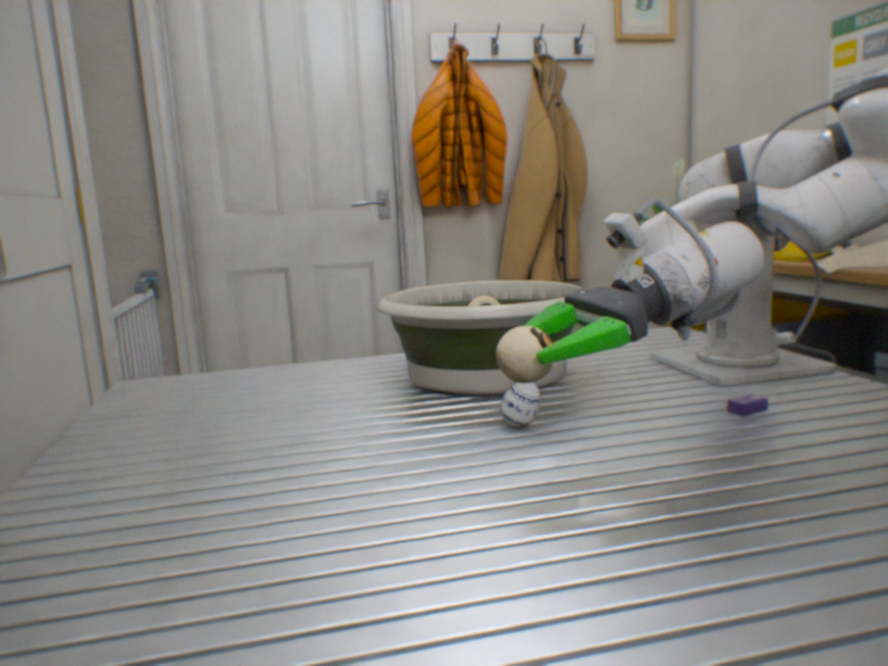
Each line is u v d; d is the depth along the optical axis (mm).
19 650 468
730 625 462
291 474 754
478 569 538
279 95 2388
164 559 589
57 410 1222
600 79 2571
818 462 711
